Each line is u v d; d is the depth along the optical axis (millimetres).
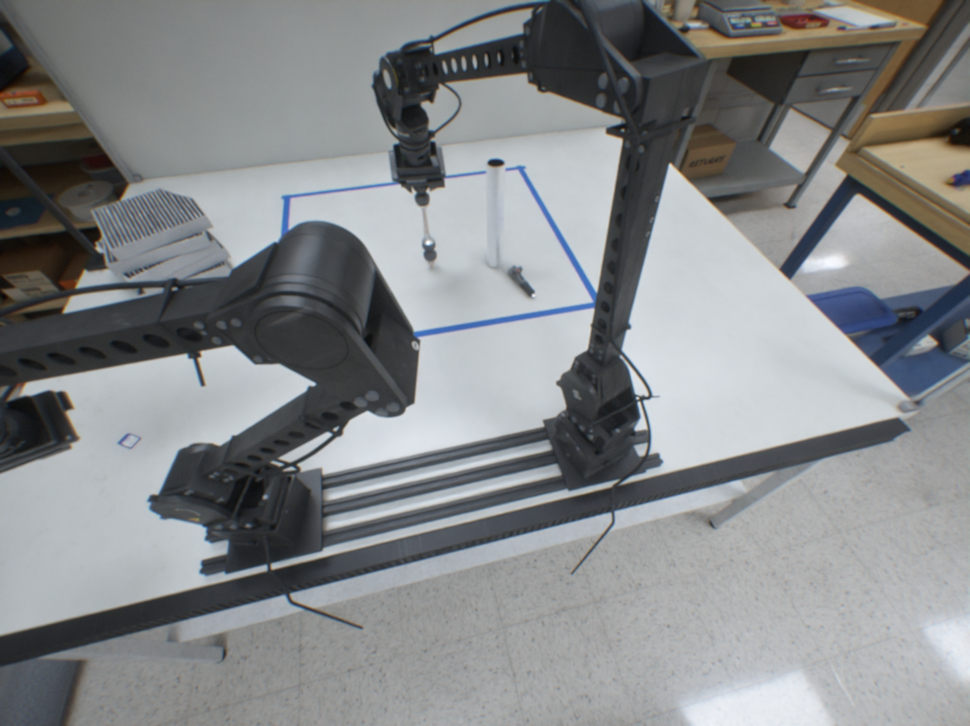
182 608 592
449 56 515
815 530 1425
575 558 1374
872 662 1203
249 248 1081
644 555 1379
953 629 1251
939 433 1647
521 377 830
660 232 1117
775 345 878
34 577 614
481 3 1145
